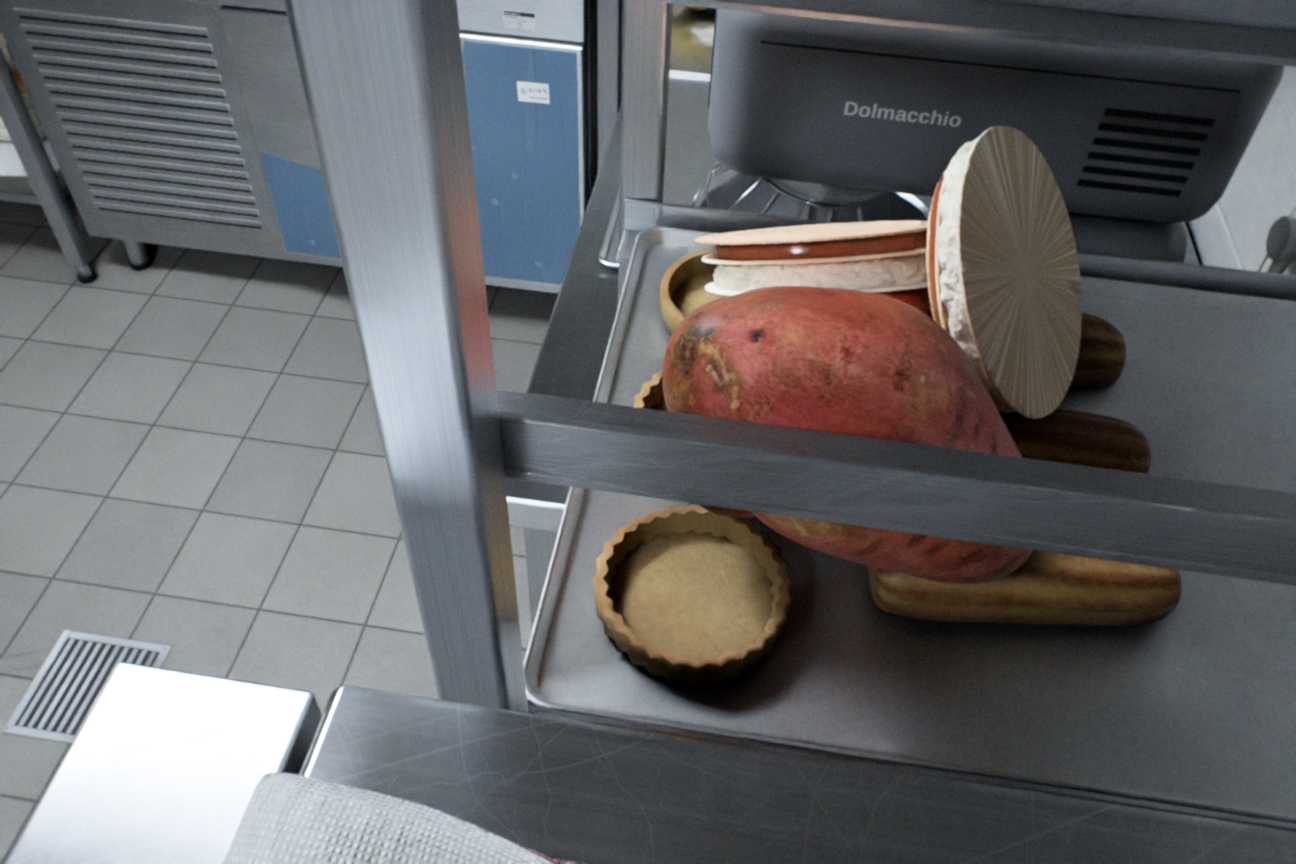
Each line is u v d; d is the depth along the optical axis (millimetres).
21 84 2626
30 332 2420
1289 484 534
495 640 327
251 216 2348
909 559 374
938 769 400
